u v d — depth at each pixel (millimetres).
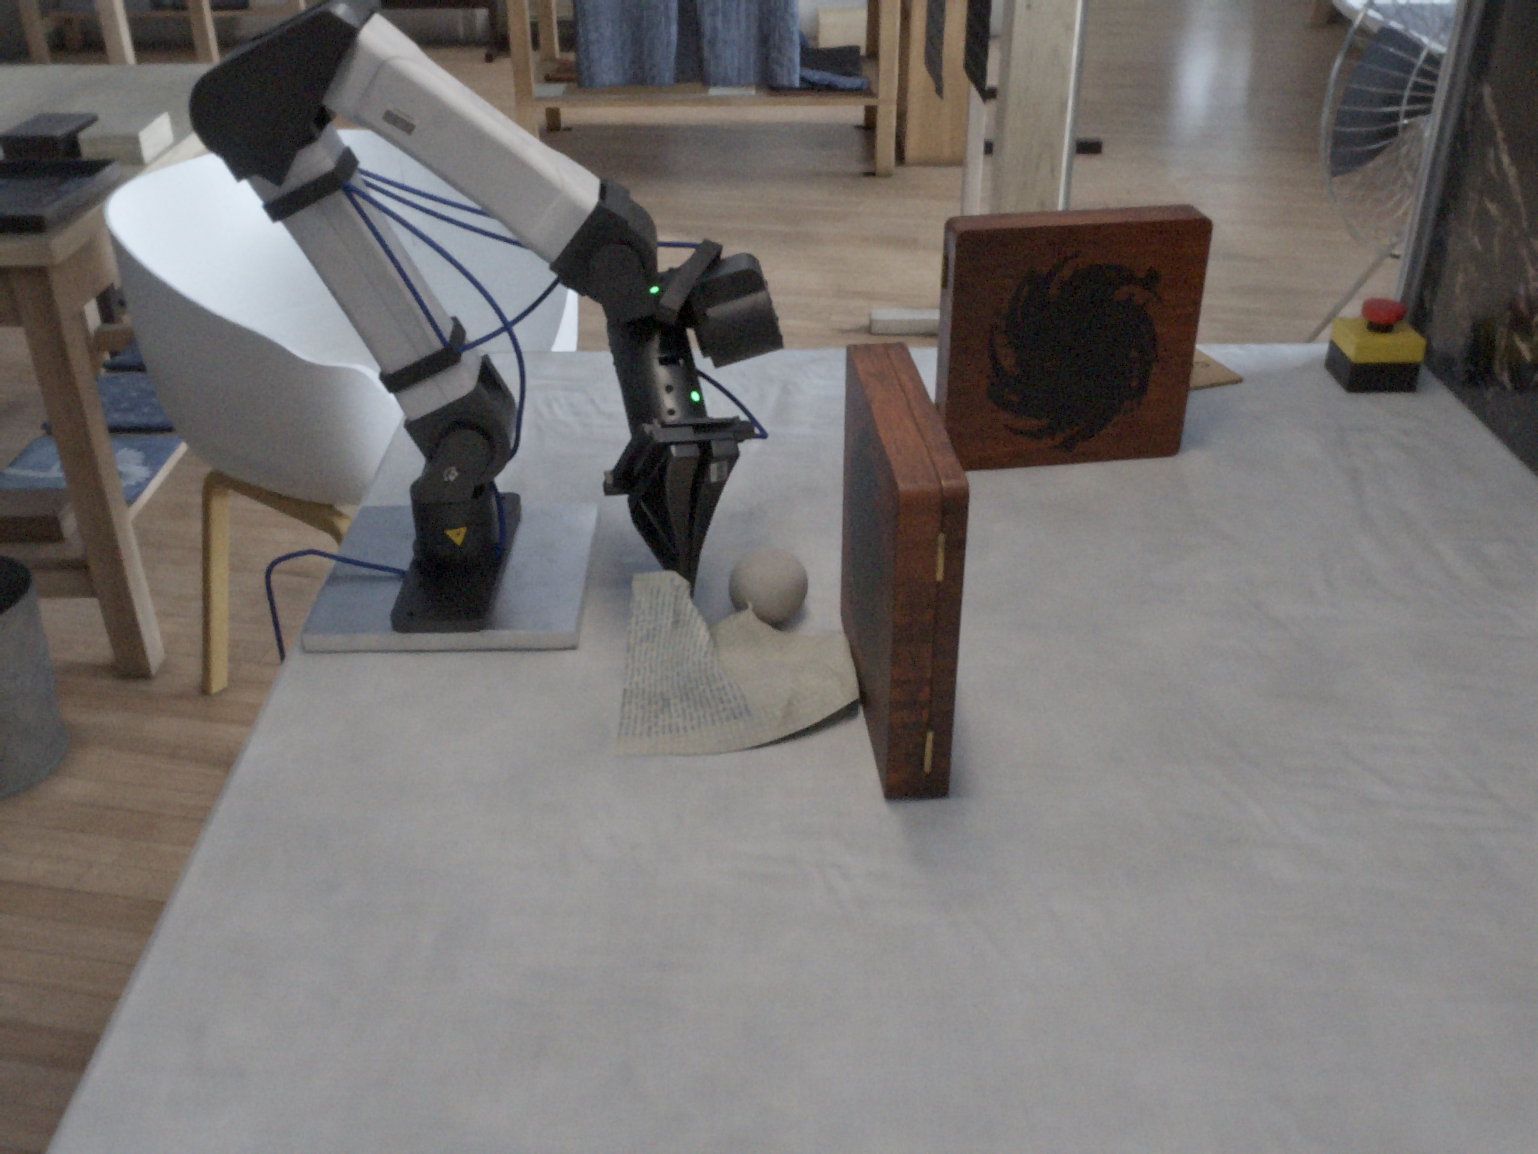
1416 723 991
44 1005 1869
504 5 7077
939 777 915
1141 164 5197
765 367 1529
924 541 829
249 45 931
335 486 1965
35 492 2498
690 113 5892
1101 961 806
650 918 838
